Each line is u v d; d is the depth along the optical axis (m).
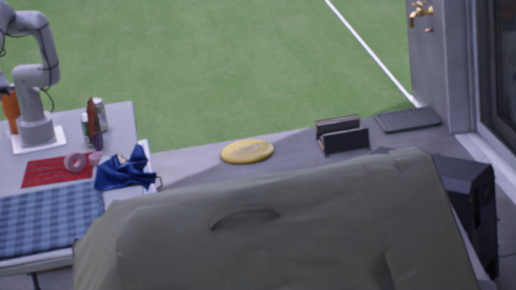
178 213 2.605
